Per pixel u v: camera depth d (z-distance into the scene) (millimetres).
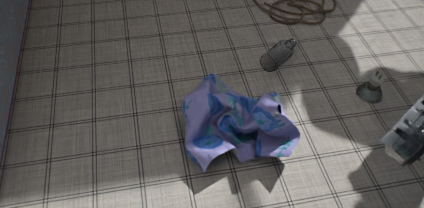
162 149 640
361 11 912
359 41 838
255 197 586
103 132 661
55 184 593
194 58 790
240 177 608
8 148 635
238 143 635
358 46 827
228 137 646
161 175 608
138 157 629
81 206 570
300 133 669
